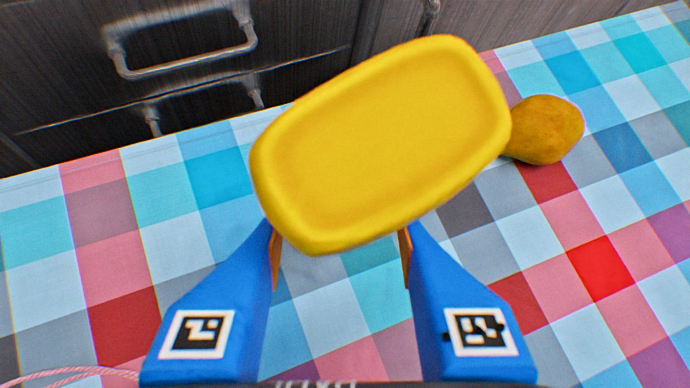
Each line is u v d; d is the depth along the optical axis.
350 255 0.373
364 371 0.339
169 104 0.656
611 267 0.400
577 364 0.362
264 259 0.153
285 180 0.107
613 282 0.394
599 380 0.360
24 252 0.340
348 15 0.642
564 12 0.830
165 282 0.345
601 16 0.910
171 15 0.517
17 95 0.529
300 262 0.365
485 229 0.398
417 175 0.110
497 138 0.111
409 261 0.163
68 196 0.361
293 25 0.614
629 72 0.494
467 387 0.102
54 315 0.326
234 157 0.393
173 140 0.391
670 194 0.438
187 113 0.692
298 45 0.656
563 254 0.398
